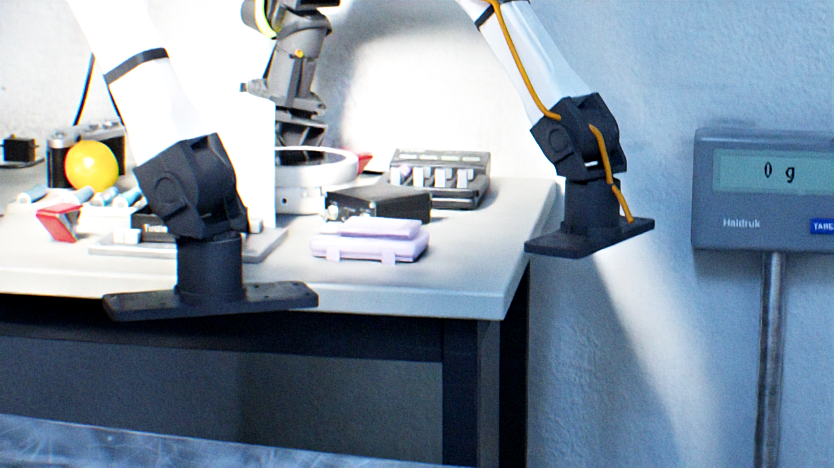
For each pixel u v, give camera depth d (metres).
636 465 2.443
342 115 2.366
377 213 1.973
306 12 2.205
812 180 2.295
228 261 1.606
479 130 2.372
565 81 1.989
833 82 2.368
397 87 2.362
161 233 1.834
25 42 2.346
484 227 2.043
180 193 1.578
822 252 2.313
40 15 2.341
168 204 1.584
